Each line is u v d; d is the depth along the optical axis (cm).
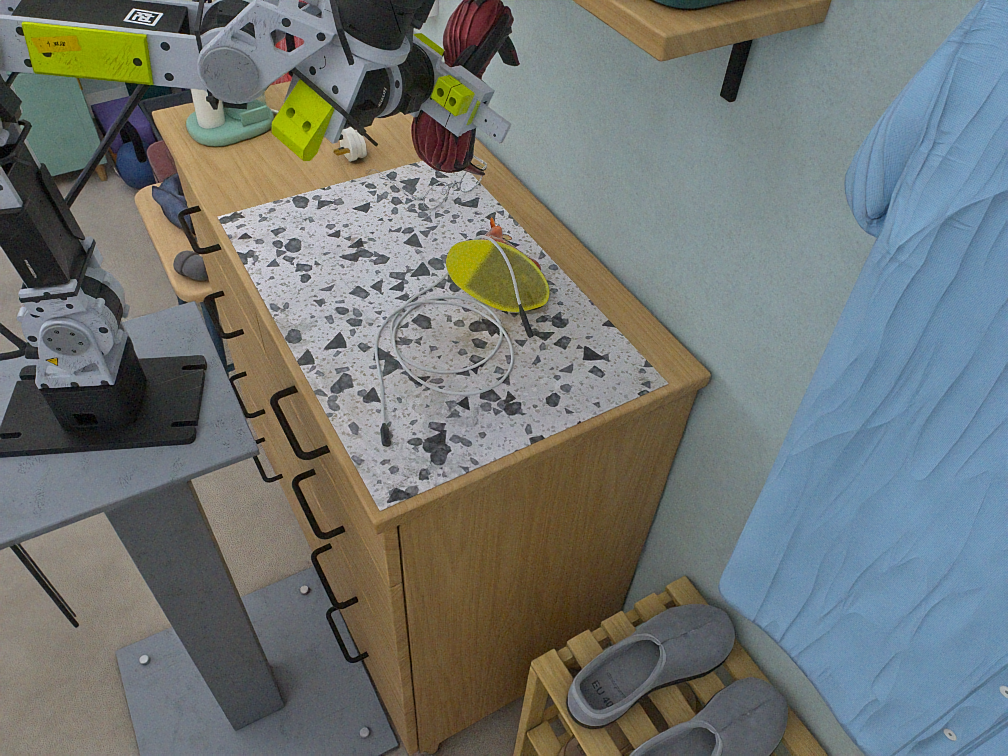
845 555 67.0
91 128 253.2
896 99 48.2
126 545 100.7
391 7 58.5
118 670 160.2
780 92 74.1
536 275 97.9
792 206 77.7
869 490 61.6
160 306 231.3
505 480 90.6
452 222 114.2
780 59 72.7
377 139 128.1
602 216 107.7
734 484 102.7
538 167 118.1
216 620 122.7
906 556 61.1
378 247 109.6
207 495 189.0
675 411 101.3
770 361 88.4
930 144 45.8
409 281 105.2
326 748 151.1
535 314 102.1
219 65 58.8
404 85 67.7
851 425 58.8
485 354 96.9
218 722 153.3
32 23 55.8
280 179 119.4
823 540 67.8
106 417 85.9
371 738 152.8
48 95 240.0
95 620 167.0
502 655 129.9
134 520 98.3
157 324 99.7
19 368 93.7
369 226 112.6
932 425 54.8
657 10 61.9
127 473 84.6
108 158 280.2
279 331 98.0
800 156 74.7
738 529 105.5
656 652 110.1
